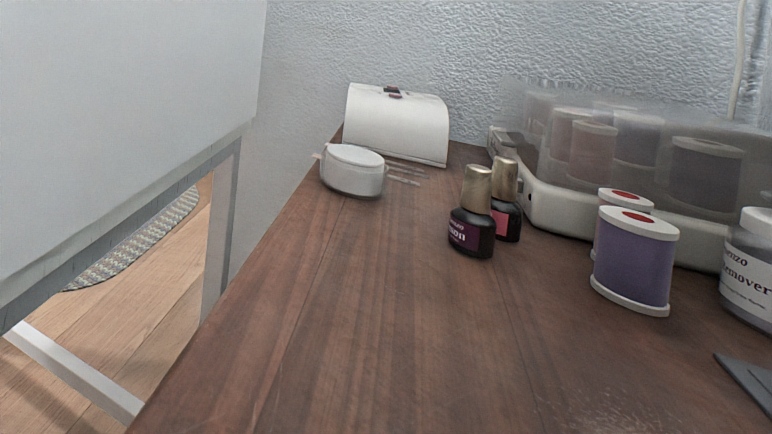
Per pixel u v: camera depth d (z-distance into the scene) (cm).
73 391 98.1
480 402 21.3
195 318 123.8
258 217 86.6
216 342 23.6
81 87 29.3
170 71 40.5
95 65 30.4
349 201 42.7
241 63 58.4
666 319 28.9
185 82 43.6
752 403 22.7
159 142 39.9
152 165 39.2
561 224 39.1
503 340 25.6
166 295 132.2
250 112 64.2
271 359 22.8
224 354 22.8
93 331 115.8
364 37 77.0
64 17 27.2
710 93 55.3
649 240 29.3
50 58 26.5
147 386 101.0
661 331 27.7
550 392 22.3
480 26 68.2
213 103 50.8
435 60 71.2
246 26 58.7
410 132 56.4
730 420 21.5
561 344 25.7
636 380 23.5
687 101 56.3
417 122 56.5
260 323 25.3
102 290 132.0
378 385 21.8
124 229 39.0
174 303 129.1
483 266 33.3
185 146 45.1
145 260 148.7
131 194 36.4
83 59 29.2
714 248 34.4
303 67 82.6
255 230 86.9
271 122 85.7
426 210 42.2
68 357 82.8
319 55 81.1
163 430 18.6
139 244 157.3
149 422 18.9
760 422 21.6
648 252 29.3
